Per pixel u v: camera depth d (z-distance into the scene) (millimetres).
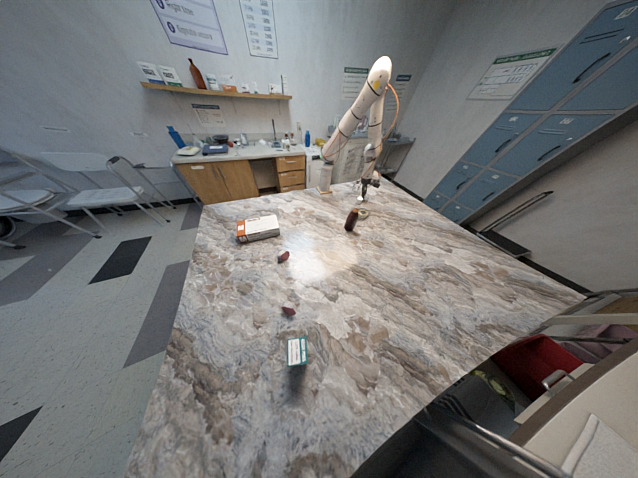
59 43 1300
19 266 1598
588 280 1576
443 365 480
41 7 1219
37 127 1531
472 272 724
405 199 1166
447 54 2057
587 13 1392
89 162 1667
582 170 1467
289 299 591
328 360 469
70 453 902
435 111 2260
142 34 1342
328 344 497
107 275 1542
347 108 2247
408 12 1814
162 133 1754
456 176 1862
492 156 1579
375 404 415
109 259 1665
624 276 1458
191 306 561
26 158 1647
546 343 1002
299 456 360
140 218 2126
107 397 1011
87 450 903
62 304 1366
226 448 365
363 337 515
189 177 1675
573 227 1555
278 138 2178
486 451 392
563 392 498
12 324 1281
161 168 1922
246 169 1825
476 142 1660
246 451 362
